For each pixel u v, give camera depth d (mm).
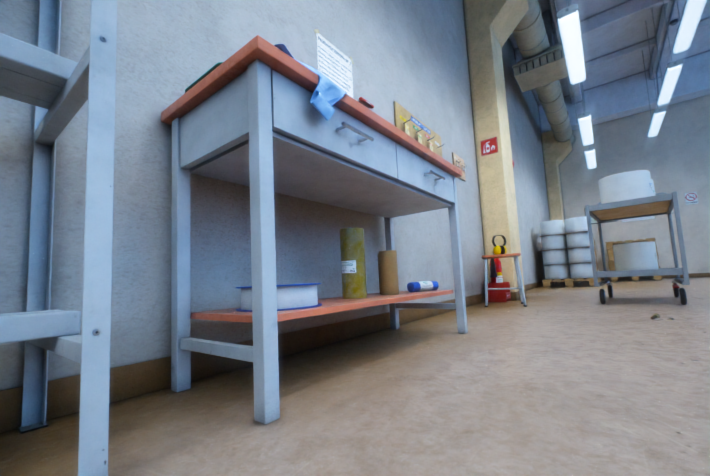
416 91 2634
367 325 1804
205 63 1188
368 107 1096
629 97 7671
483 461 516
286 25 1536
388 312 1990
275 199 1385
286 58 796
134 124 984
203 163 976
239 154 907
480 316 2297
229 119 839
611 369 952
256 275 728
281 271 1373
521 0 3787
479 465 505
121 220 934
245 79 803
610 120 8175
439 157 1518
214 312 951
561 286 6050
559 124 7383
